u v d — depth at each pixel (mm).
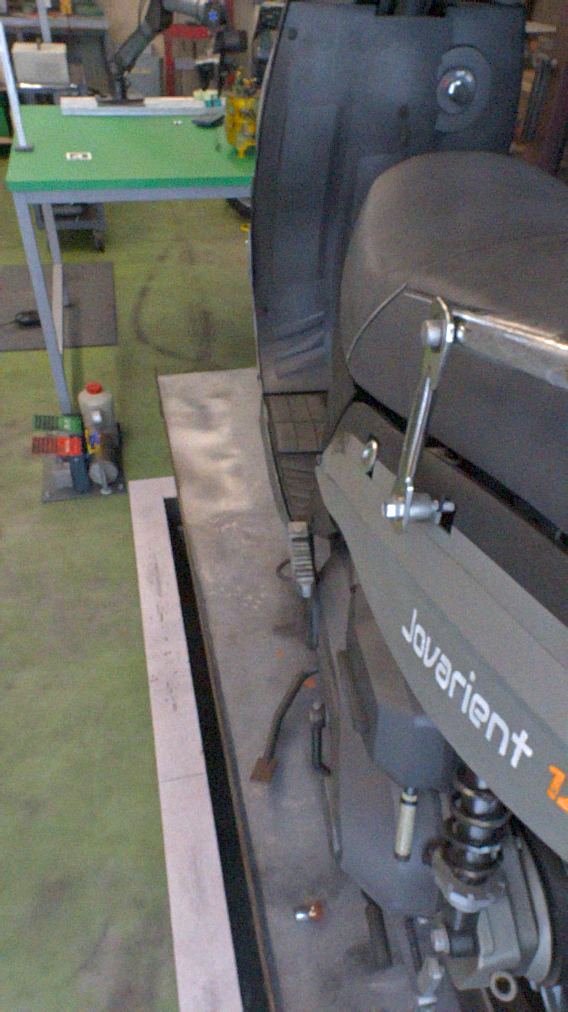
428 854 591
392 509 418
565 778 325
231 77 5343
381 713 552
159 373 2814
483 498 385
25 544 2021
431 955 649
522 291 406
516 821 656
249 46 5477
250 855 930
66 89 3225
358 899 895
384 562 502
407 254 613
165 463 2348
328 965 838
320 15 941
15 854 1361
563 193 712
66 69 3264
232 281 3564
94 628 1792
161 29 2461
